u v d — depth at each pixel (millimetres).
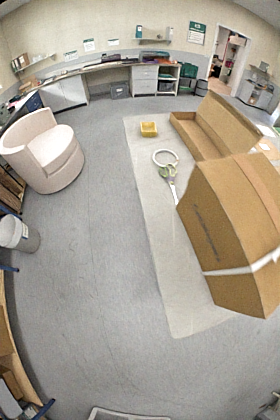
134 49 1798
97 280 1135
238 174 311
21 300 984
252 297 215
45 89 1758
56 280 1114
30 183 1246
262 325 853
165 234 514
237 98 3025
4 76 1058
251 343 781
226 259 303
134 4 726
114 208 1423
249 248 234
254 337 808
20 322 871
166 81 2520
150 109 2271
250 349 748
